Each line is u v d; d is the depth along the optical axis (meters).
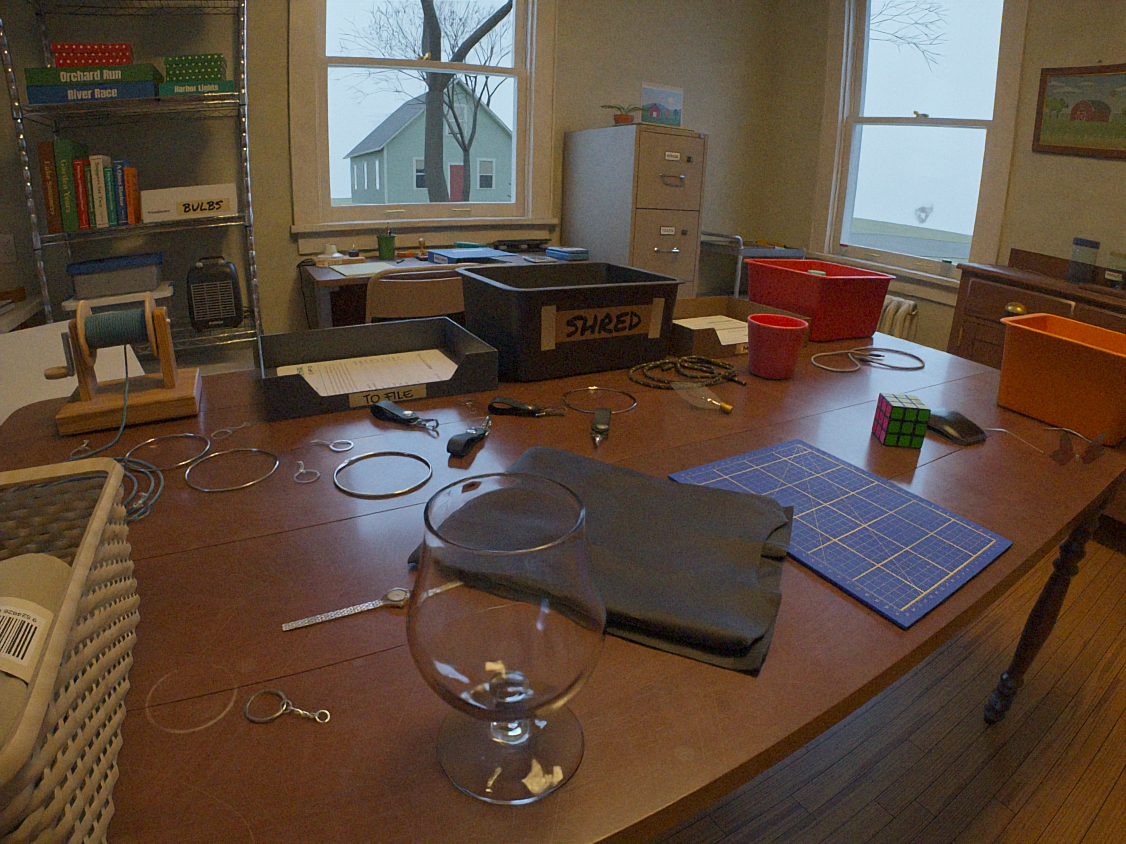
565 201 2.896
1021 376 0.886
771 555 0.510
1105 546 1.829
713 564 0.499
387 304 2.095
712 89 3.157
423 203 2.670
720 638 0.400
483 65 2.568
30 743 0.172
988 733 1.133
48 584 0.306
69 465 0.374
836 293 1.253
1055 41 1.931
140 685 0.336
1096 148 1.890
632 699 0.367
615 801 0.296
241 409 0.806
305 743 0.317
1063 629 1.436
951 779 1.033
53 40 1.675
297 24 2.081
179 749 0.296
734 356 1.148
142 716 0.313
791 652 0.407
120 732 0.298
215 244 2.251
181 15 1.864
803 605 0.457
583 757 0.324
